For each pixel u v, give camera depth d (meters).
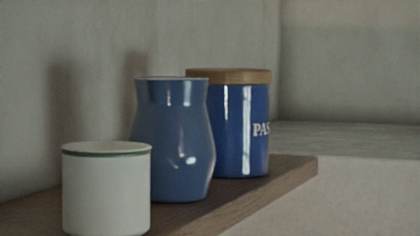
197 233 0.948
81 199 0.844
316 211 1.498
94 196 0.840
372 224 1.472
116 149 0.912
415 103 2.048
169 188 1.025
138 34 1.370
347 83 2.090
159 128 1.021
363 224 1.476
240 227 1.540
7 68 1.035
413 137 1.775
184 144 1.021
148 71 1.411
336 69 2.095
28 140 1.085
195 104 1.034
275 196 1.232
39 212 0.977
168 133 1.019
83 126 1.216
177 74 1.526
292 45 2.121
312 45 2.107
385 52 2.058
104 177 0.837
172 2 1.491
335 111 2.105
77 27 1.188
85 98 1.217
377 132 1.861
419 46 2.034
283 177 1.268
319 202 1.495
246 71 1.209
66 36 1.161
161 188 1.026
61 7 1.145
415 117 2.051
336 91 2.100
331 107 2.107
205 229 0.971
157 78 1.092
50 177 1.138
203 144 1.035
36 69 1.095
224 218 1.030
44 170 1.123
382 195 1.463
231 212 1.053
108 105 1.284
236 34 1.816
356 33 2.074
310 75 2.115
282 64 2.132
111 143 0.913
